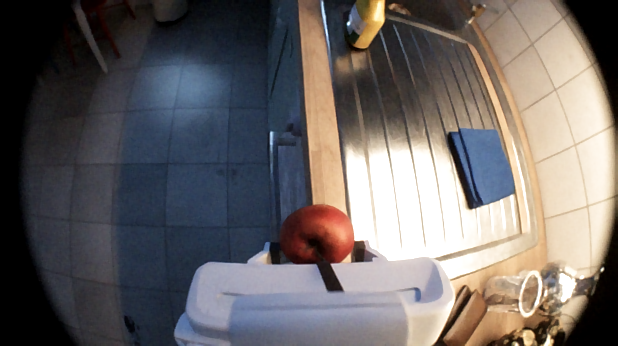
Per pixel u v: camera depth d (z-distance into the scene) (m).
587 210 0.370
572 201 0.420
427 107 0.485
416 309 0.146
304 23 0.465
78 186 0.991
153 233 1.064
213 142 1.265
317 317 0.079
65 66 1.103
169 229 1.093
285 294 0.091
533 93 0.530
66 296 0.792
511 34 0.561
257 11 1.586
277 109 0.992
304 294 0.091
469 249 0.419
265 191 1.265
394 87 0.476
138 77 1.244
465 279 0.397
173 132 1.222
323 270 0.198
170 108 1.251
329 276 0.187
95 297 0.865
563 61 0.406
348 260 0.358
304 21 0.467
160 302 0.977
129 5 1.192
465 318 0.347
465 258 0.406
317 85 0.427
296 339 0.076
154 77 1.271
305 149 0.406
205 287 0.180
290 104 0.694
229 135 1.296
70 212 0.939
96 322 0.819
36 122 0.954
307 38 0.454
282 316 0.080
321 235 0.228
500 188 0.455
